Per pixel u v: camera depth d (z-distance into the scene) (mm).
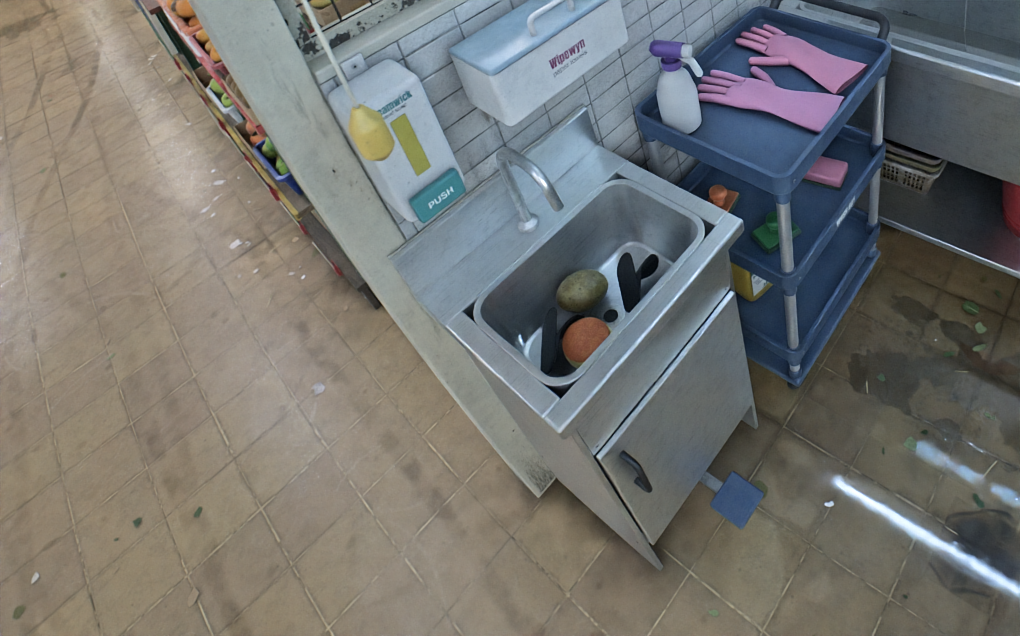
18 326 1784
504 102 889
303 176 778
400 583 1205
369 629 1126
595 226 1131
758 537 1274
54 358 1683
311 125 775
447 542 1281
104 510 1307
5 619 1087
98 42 3627
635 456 972
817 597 1162
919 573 1181
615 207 1163
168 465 1415
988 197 1811
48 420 1506
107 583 1169
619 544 1275
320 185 801
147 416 1531
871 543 1242
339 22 816
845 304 1640
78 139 2716
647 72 1349
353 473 1416
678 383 1038
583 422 845
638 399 960
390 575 1218
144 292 1915
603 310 1070
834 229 1365
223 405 1568
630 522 1039
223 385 1622
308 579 1204
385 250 907
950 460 1378
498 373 830
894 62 1548
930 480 1344
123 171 2489
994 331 1659
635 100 1336
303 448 1469
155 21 2347
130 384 1615
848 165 1542
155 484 1370
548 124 1138
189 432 1495
